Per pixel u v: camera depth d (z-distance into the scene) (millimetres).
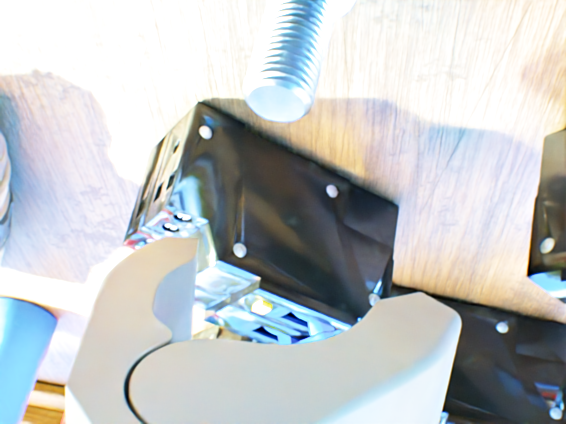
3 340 587
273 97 238
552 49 292
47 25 337
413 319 265
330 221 369
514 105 320
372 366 232
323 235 364
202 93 354
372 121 346
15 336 590
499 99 319
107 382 214
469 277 441
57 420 795
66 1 323
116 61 348
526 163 349
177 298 280
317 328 360
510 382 441
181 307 285
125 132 392
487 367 444
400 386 229
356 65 319
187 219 345
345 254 367
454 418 430
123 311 243
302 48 241
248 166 357
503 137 338
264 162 362
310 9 246
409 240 421
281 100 238
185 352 229
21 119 401
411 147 356
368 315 259
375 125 348
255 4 303
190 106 364
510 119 327
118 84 361
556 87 307
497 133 336
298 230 359
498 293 449
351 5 265
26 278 569
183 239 305
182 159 342
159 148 383
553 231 301
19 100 387
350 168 378
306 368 228
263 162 362
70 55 351
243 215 348
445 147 351
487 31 291
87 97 374
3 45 354
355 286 363
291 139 369
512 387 440
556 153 320
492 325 456
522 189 365
